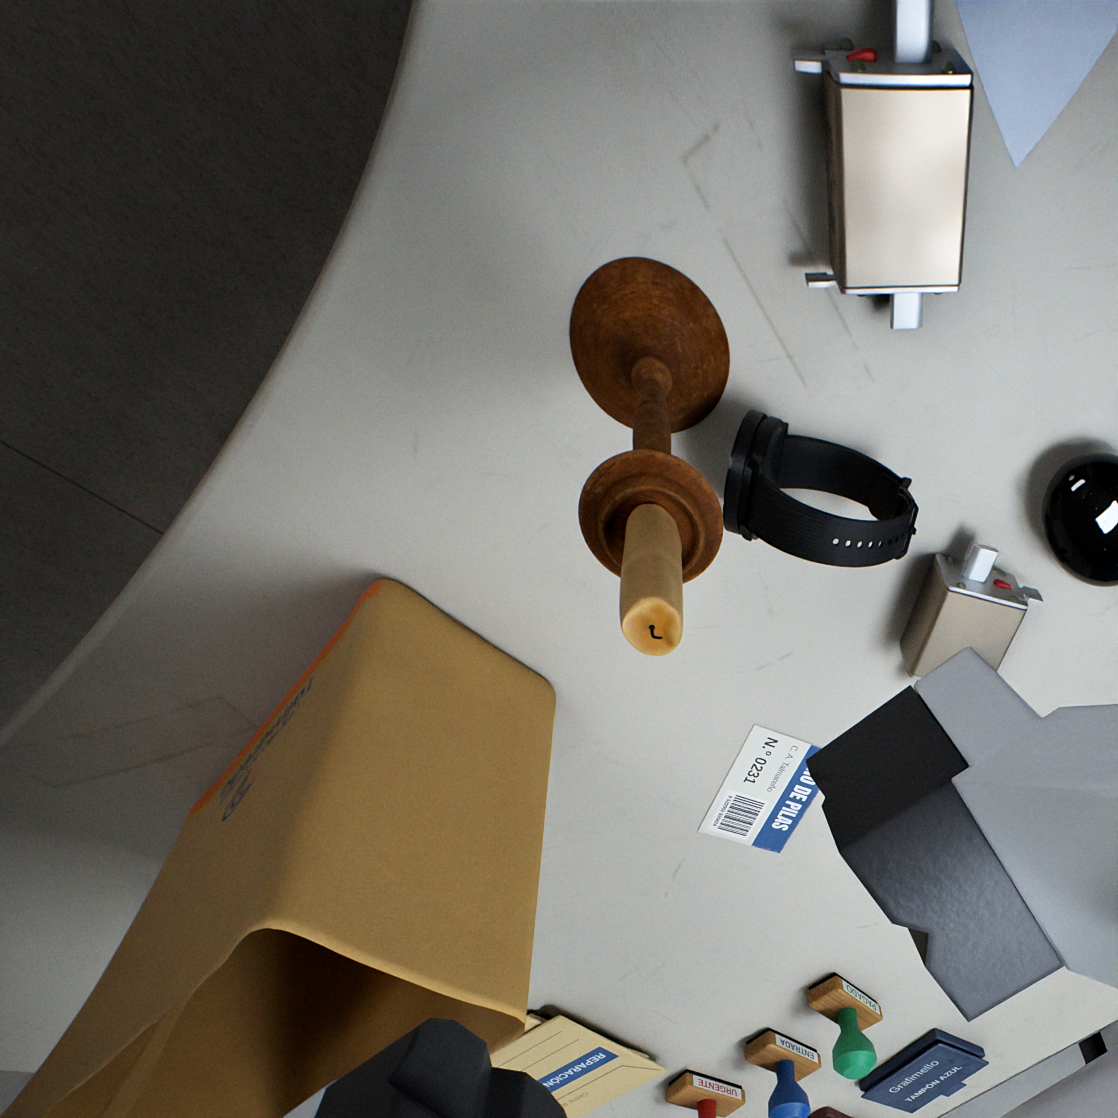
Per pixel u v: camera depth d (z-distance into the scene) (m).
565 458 0.362
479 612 0.405
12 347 0.938
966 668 0.060
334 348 0.323
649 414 0.289
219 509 0.355
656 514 0.245
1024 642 0.475
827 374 0.357
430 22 0.281
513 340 0.327
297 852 0.280
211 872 0.337
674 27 0.284
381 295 0.314
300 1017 0.441
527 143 0.294
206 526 0.359
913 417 0.376
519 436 0.352
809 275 0.319
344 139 0.846
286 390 0.330
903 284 0.312
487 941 0.323
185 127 0.847
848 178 0.288
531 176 0.298
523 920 0.341
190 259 0.892
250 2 0.812
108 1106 0.261
